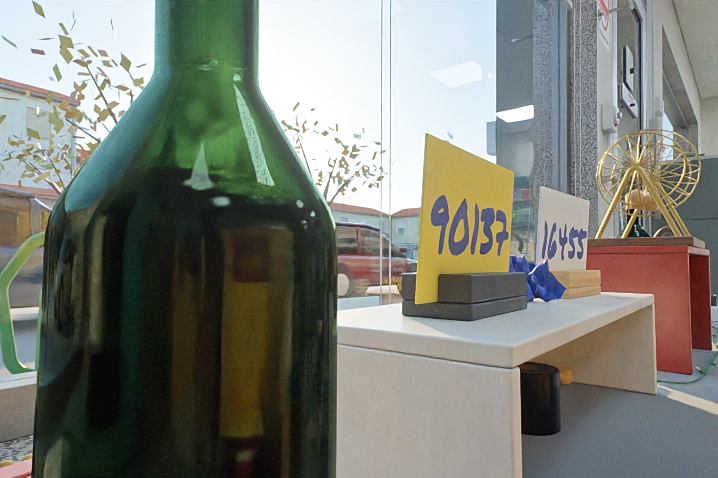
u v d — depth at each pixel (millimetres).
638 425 507
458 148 354
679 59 4293
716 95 6028
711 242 2727
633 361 640
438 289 335
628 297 572
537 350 260
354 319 329
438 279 335
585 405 574
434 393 256
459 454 246
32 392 472
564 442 455
